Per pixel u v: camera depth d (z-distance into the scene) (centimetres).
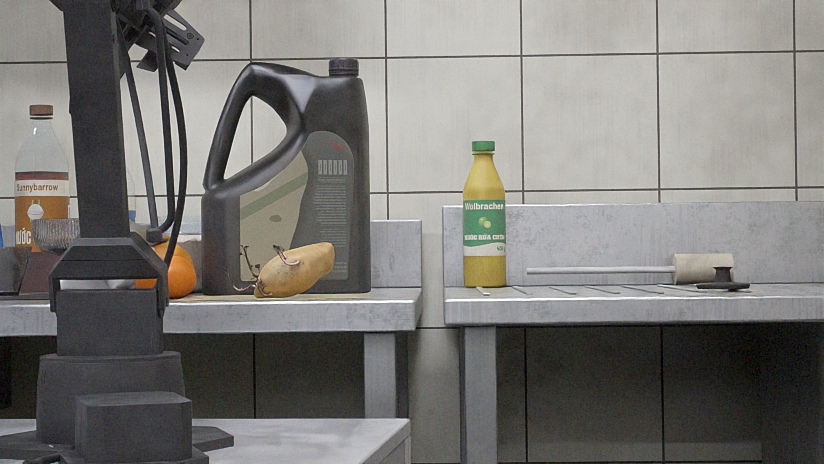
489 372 174.3
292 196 196.9
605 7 233.4
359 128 200.6
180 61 177.8
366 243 201.2
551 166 233.3
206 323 170.7
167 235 197.9
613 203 231.0
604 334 232.7
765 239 230.3
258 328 170.6
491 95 233.6
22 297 196.5
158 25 136.0
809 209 230.2
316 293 197.6
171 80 140.0
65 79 234.8
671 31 233.2
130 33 174.5
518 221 231.0
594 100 233.3
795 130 232.6
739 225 230.4
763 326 213.1
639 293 184.1
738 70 232.9
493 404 174.2
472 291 204.0
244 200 195.9
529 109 233.4
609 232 230.7
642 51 233.2
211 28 234.5
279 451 136.2
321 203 197.8
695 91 233.0
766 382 211.6
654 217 230.6
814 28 232.8
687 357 232.5
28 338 234.4
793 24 232.9
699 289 200.2
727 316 171.7
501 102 233.5
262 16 234.4
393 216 233.6
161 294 139.7
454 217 231.2
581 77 233.4
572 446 232.6
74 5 133.5
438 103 233.7
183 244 206.3
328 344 233.5
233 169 234.2
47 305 171.2
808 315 171.5
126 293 139.9
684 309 171.8
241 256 195.7
